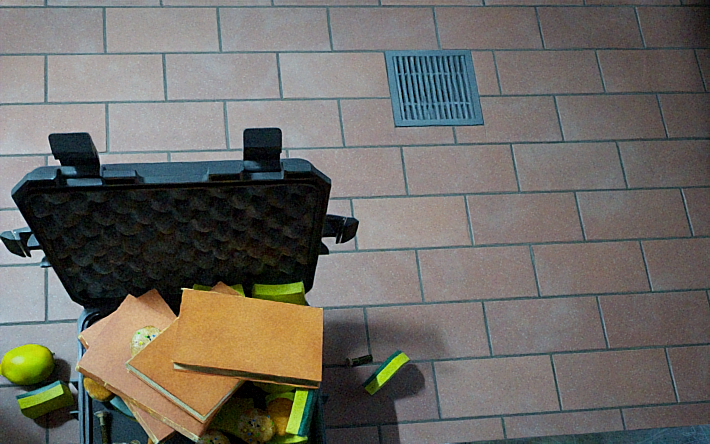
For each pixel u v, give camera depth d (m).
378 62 1.416
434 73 1.425
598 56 1.470
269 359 0.932
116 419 1.058
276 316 0.975
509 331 1.289
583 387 1.273
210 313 0.954
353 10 1.442
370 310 1.274
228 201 0.869
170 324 0.961
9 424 1.162
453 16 1.462
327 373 1.236
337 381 1.234
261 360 0.928
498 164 1.379
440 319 1.282
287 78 1.385
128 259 0.974
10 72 1.332
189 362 0.903
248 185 0.815
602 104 1.439
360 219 1.320
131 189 0.800
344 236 0.977
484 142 1.390
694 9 1.526
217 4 1.416
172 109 1.344
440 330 1.276
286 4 1.431
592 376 1.281
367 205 1.329
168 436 1.001
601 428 1.256
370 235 1.313
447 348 1.269
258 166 0.810
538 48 1.462
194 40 1.388
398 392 1.239
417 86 1.409
